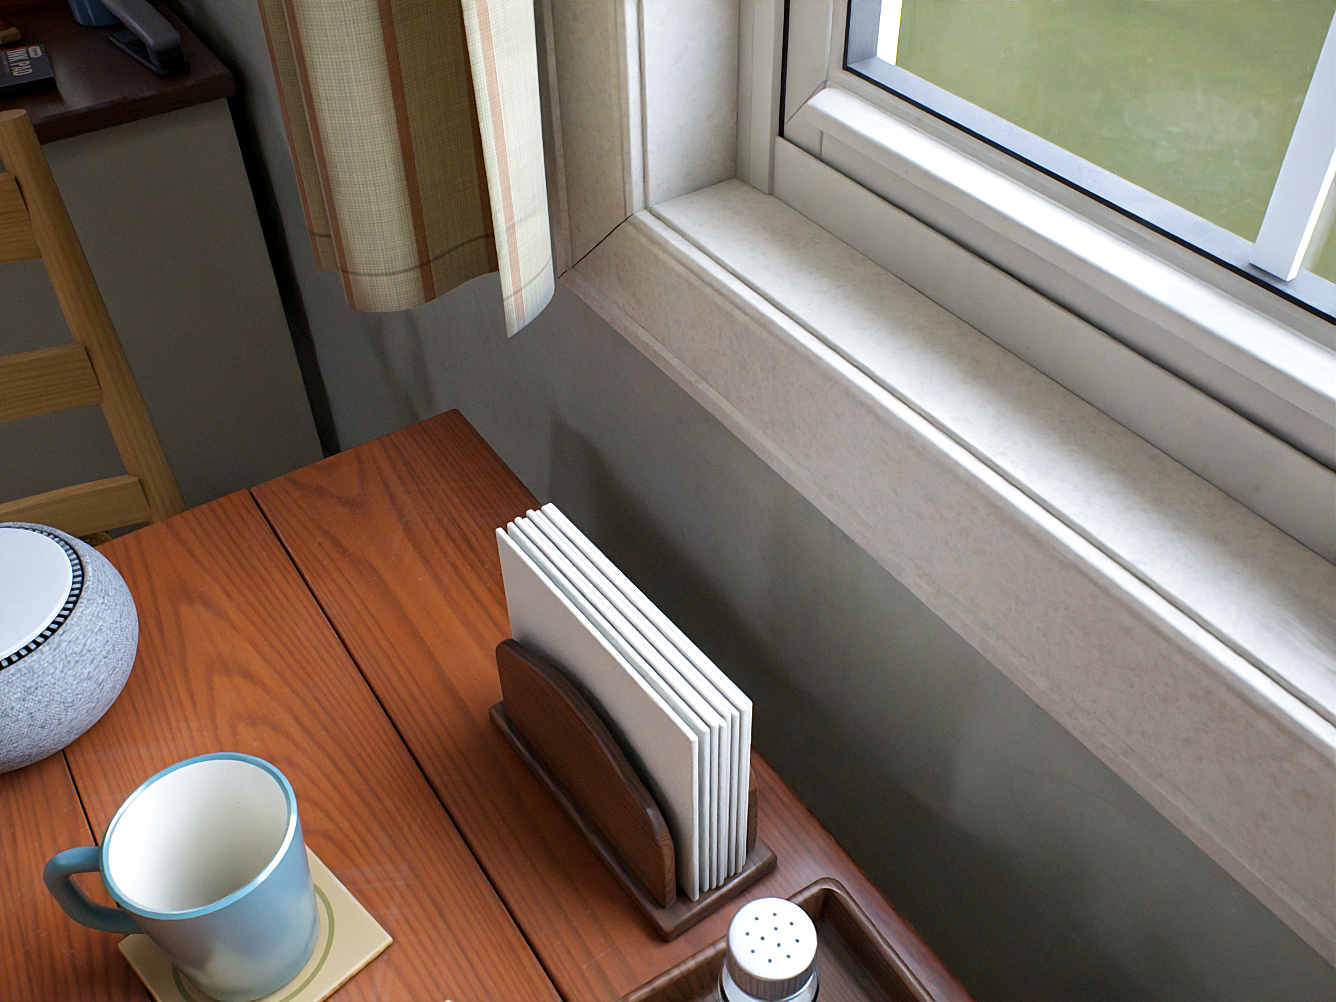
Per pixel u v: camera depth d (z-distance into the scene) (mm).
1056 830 605
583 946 591
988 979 726
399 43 603
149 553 797
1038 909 648
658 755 547
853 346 602
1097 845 581
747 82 687
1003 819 643
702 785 538
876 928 562
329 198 646
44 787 665
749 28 666
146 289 1455
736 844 587
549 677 590
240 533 810
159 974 580
